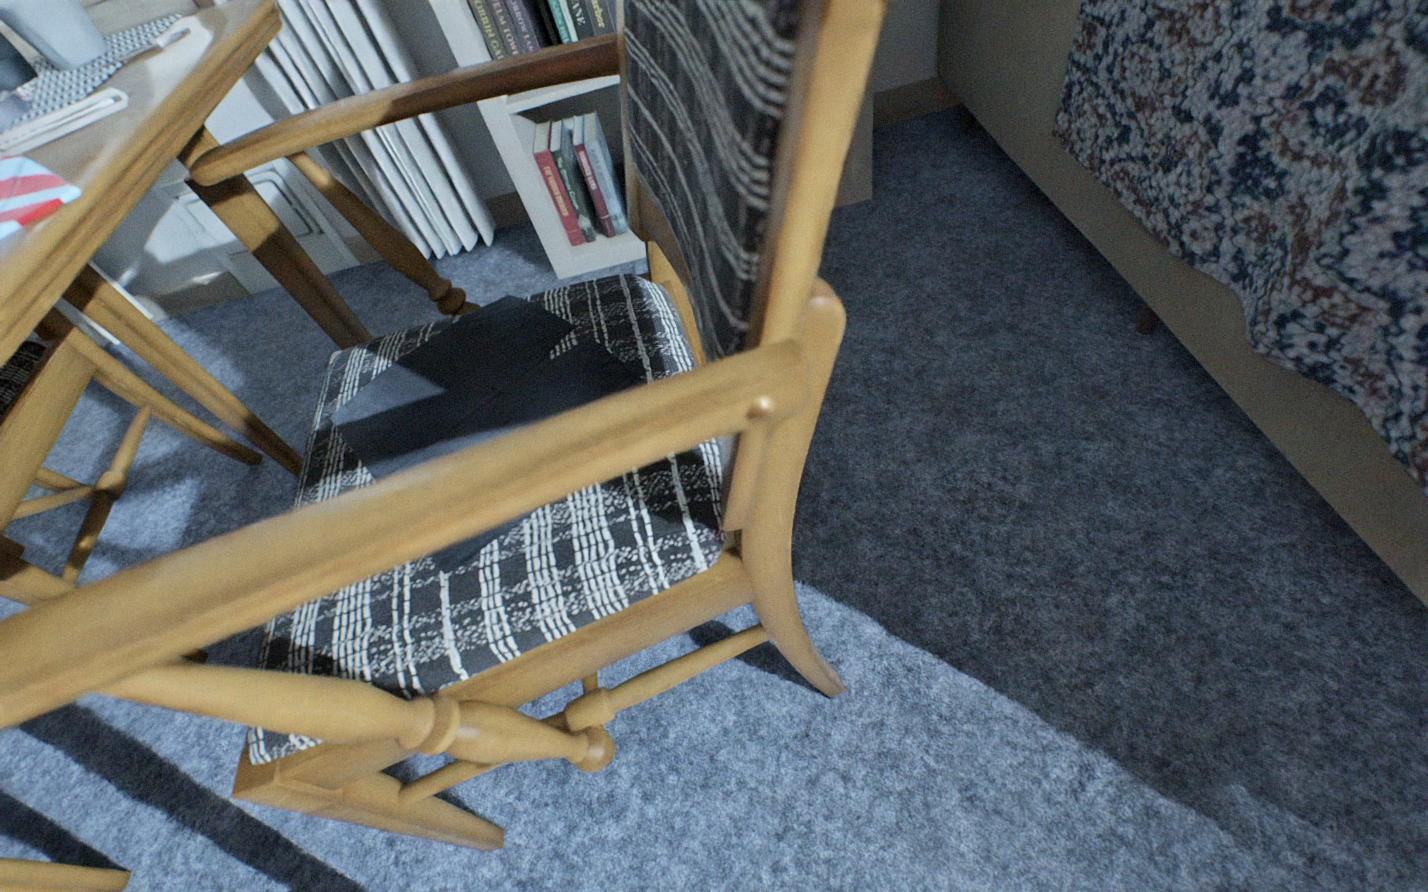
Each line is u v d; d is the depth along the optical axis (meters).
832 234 1.456
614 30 1.227
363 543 0.272
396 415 0.655
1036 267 1.249
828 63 0.206
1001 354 1.133
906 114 1.689
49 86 0.675
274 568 0.271
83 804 0.972
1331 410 0.707
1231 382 0.843
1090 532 0.900
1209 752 0.716
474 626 0.496
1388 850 0.636
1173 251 0.853
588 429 0.288
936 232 1.381
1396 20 0.546
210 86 0.601
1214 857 0.660
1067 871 0.678
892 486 1.014
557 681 0.537
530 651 0.503
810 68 0.209
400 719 0.427
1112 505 0.917
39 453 0.929
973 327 1.187
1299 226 0.674
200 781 0.955
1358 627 0.759
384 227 0.723
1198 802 0.690
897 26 1.535
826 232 1.465
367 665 0.494
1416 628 0.746
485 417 0.627
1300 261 0.658
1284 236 0.700
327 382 0.742
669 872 0.755
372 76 1.350
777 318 0.295
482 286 1.635
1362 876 0.628
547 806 0.829
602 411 0.294
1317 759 0.692
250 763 0.494
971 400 1.085
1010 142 1.274
